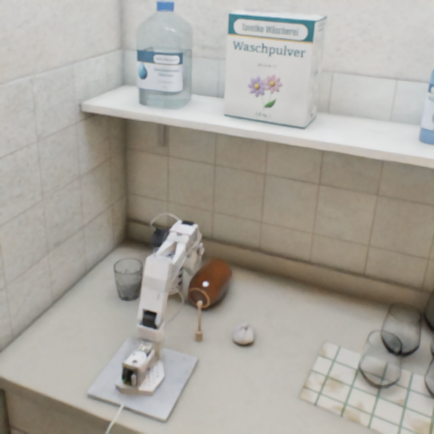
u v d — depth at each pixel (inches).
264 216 58.34
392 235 53.30
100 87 55.06
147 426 40.14
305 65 44.12
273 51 44.93
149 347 43.29
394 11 46.48
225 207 59.92
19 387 43.78
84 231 56.91
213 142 57.67
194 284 52.44
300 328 51.16
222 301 54.72
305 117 45.65
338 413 41.66
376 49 48.14
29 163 46.50
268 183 56.76
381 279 55.43
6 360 46.04
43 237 50.25
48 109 47.70
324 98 51.25
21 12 42.86
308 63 43.95
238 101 47.92
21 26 43.13
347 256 56.06
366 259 55.32
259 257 59.40
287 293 56.35
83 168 54.65
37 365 45.61
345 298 55.85
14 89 43.17
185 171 60.37
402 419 41.36
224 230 61.04
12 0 41.71
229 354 47.57
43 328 50.02
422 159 40.97
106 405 41.86
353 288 56.10
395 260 54.09
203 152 58.59
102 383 43.42
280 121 46.77
